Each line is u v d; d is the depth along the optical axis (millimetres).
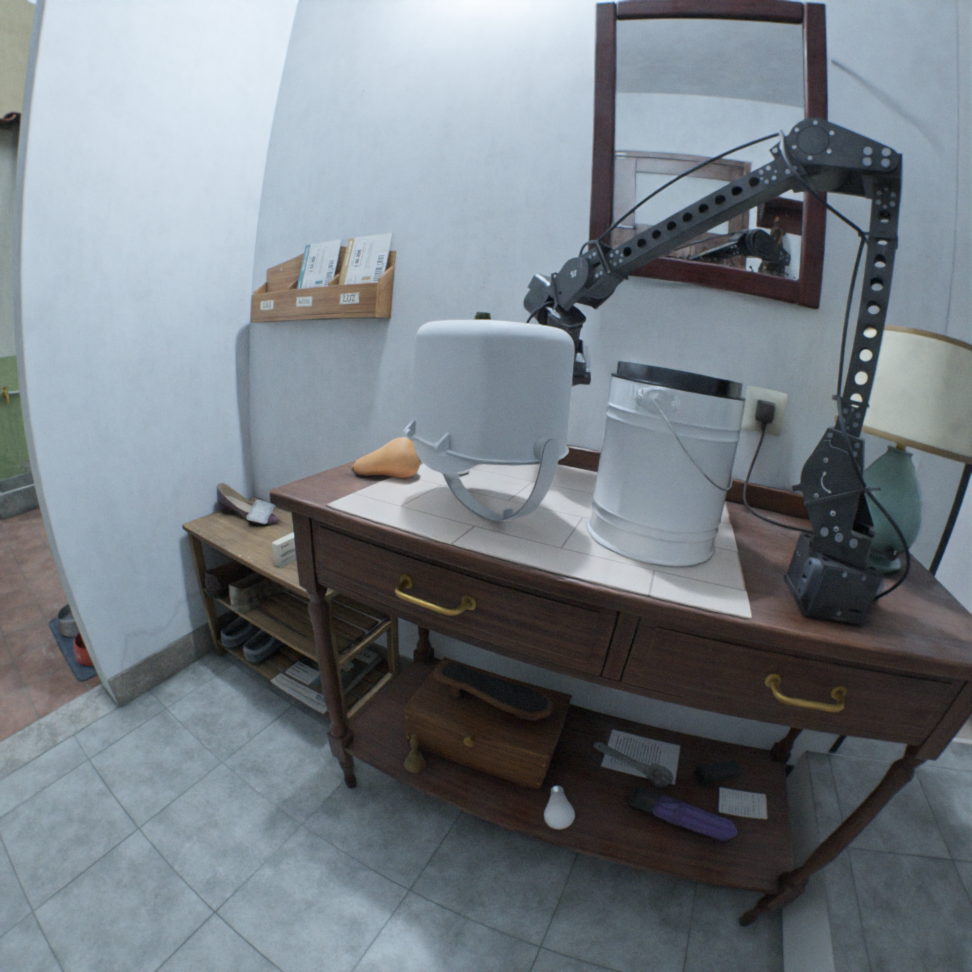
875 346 340
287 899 591
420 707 832
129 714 926
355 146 915
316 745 1024
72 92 477
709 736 946
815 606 394
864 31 391
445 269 921
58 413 720
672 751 875
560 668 542
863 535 373
